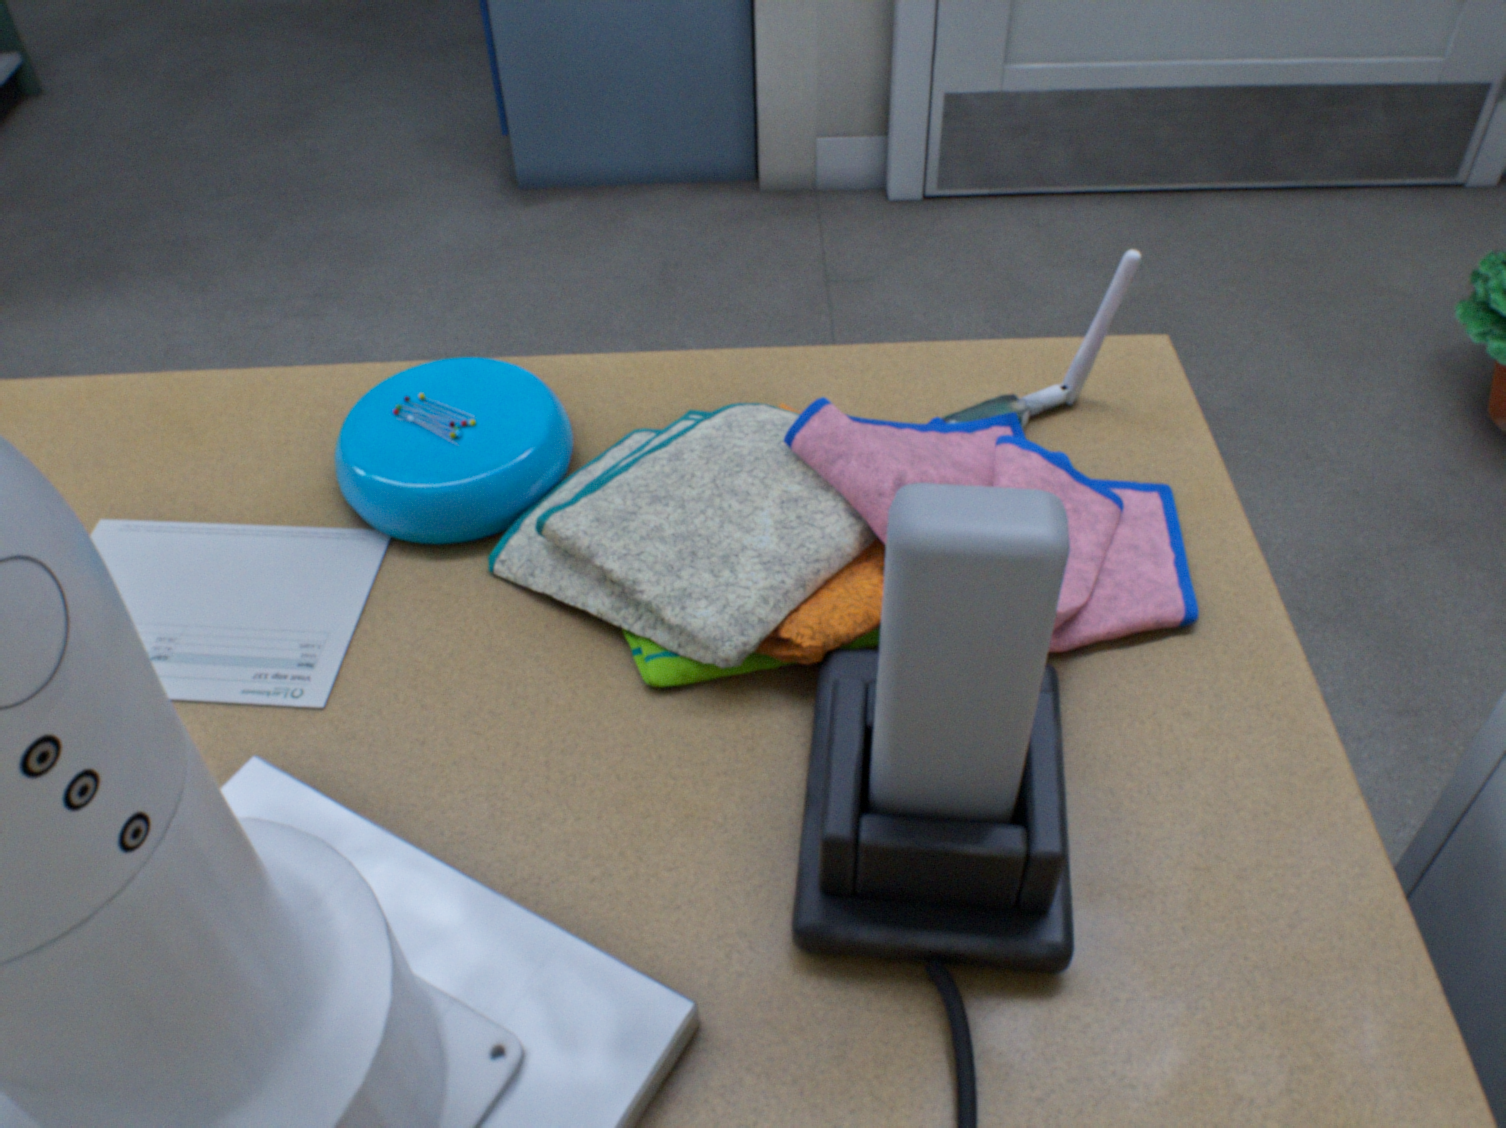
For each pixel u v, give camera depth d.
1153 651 0.533
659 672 0.522
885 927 0.426
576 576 0.553
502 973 0.422
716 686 0.526
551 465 0.594
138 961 0.264
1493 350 1.624
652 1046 0.404
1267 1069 0.407
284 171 2.366
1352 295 1.992
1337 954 0.435
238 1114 0.313
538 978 0.421
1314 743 0.498
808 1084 0.409
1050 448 0.626
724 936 0.447
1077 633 0.529
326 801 0.473
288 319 2.019
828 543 0.533
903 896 0.429
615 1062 0.400
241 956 0.297
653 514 0.547
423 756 0.505
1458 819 0.543
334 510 0.608
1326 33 2.030
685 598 0.517
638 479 0.565
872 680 0.456
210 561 0.584
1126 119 2.120
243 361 1.943
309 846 0.372
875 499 0.532
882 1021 0.423
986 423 0.621
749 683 0.527
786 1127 0.399
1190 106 2.105
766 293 2.031
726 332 1.959
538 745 0.508
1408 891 0.588
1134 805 0.480
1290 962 0.433
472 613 0.559
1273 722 0.505
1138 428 0.635
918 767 0.404
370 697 0.527
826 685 0.501
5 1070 0.271
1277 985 0.427
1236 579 0.561
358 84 2.620
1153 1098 0.402
